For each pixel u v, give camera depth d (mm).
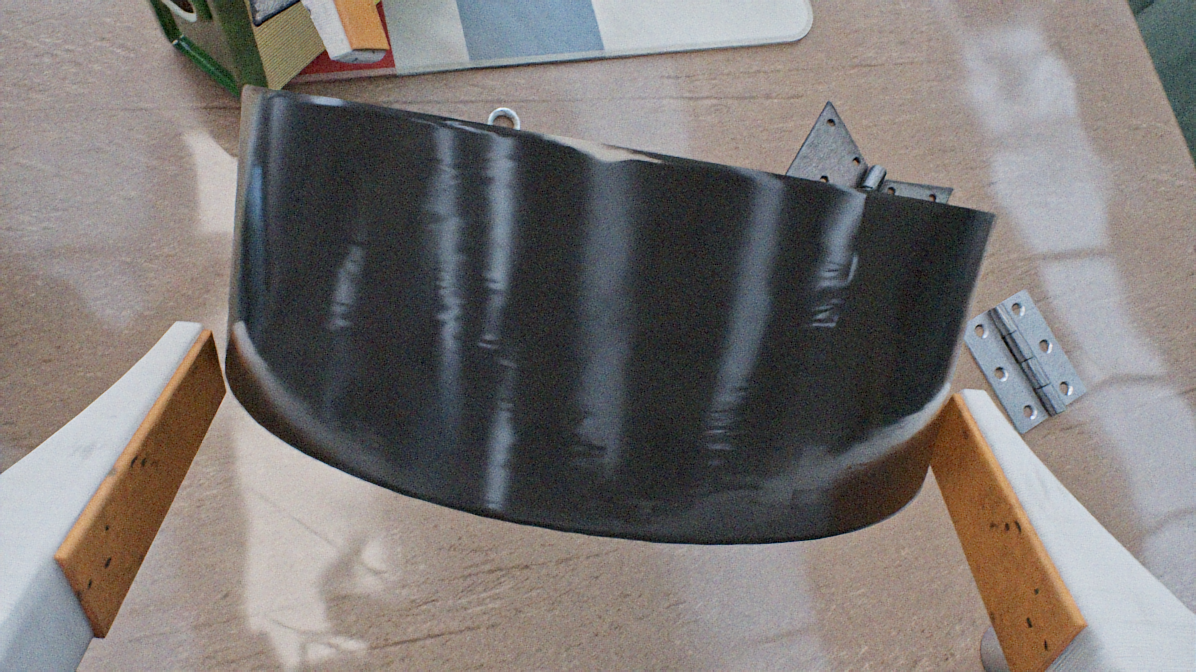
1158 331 551
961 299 92
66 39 427
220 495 390
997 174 552
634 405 76
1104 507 505
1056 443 509
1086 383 526
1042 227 549
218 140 433
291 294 84
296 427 86
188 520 384
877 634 450
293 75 437
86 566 80
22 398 381
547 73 490
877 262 79
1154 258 566
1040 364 510
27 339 387
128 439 89
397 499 409
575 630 413
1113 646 81
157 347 101
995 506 100
